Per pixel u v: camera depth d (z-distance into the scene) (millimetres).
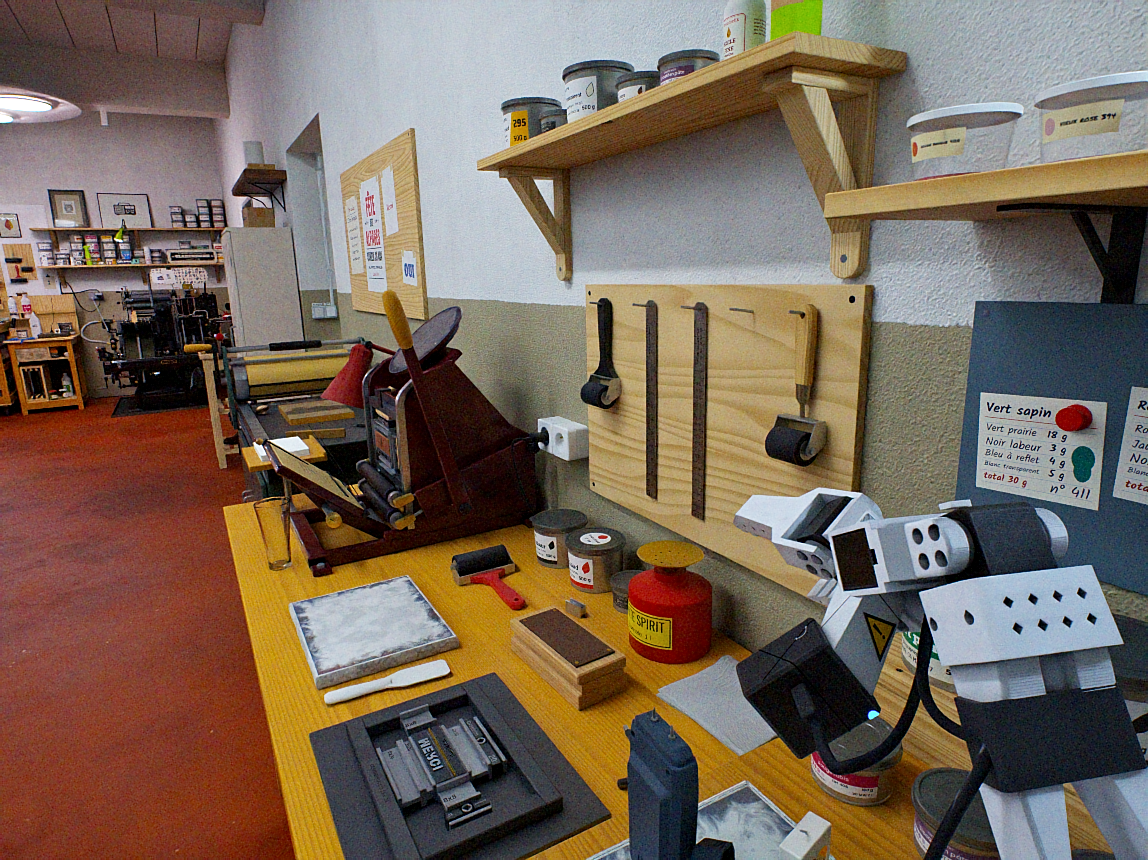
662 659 976
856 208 531
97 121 7920
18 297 7696
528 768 743
